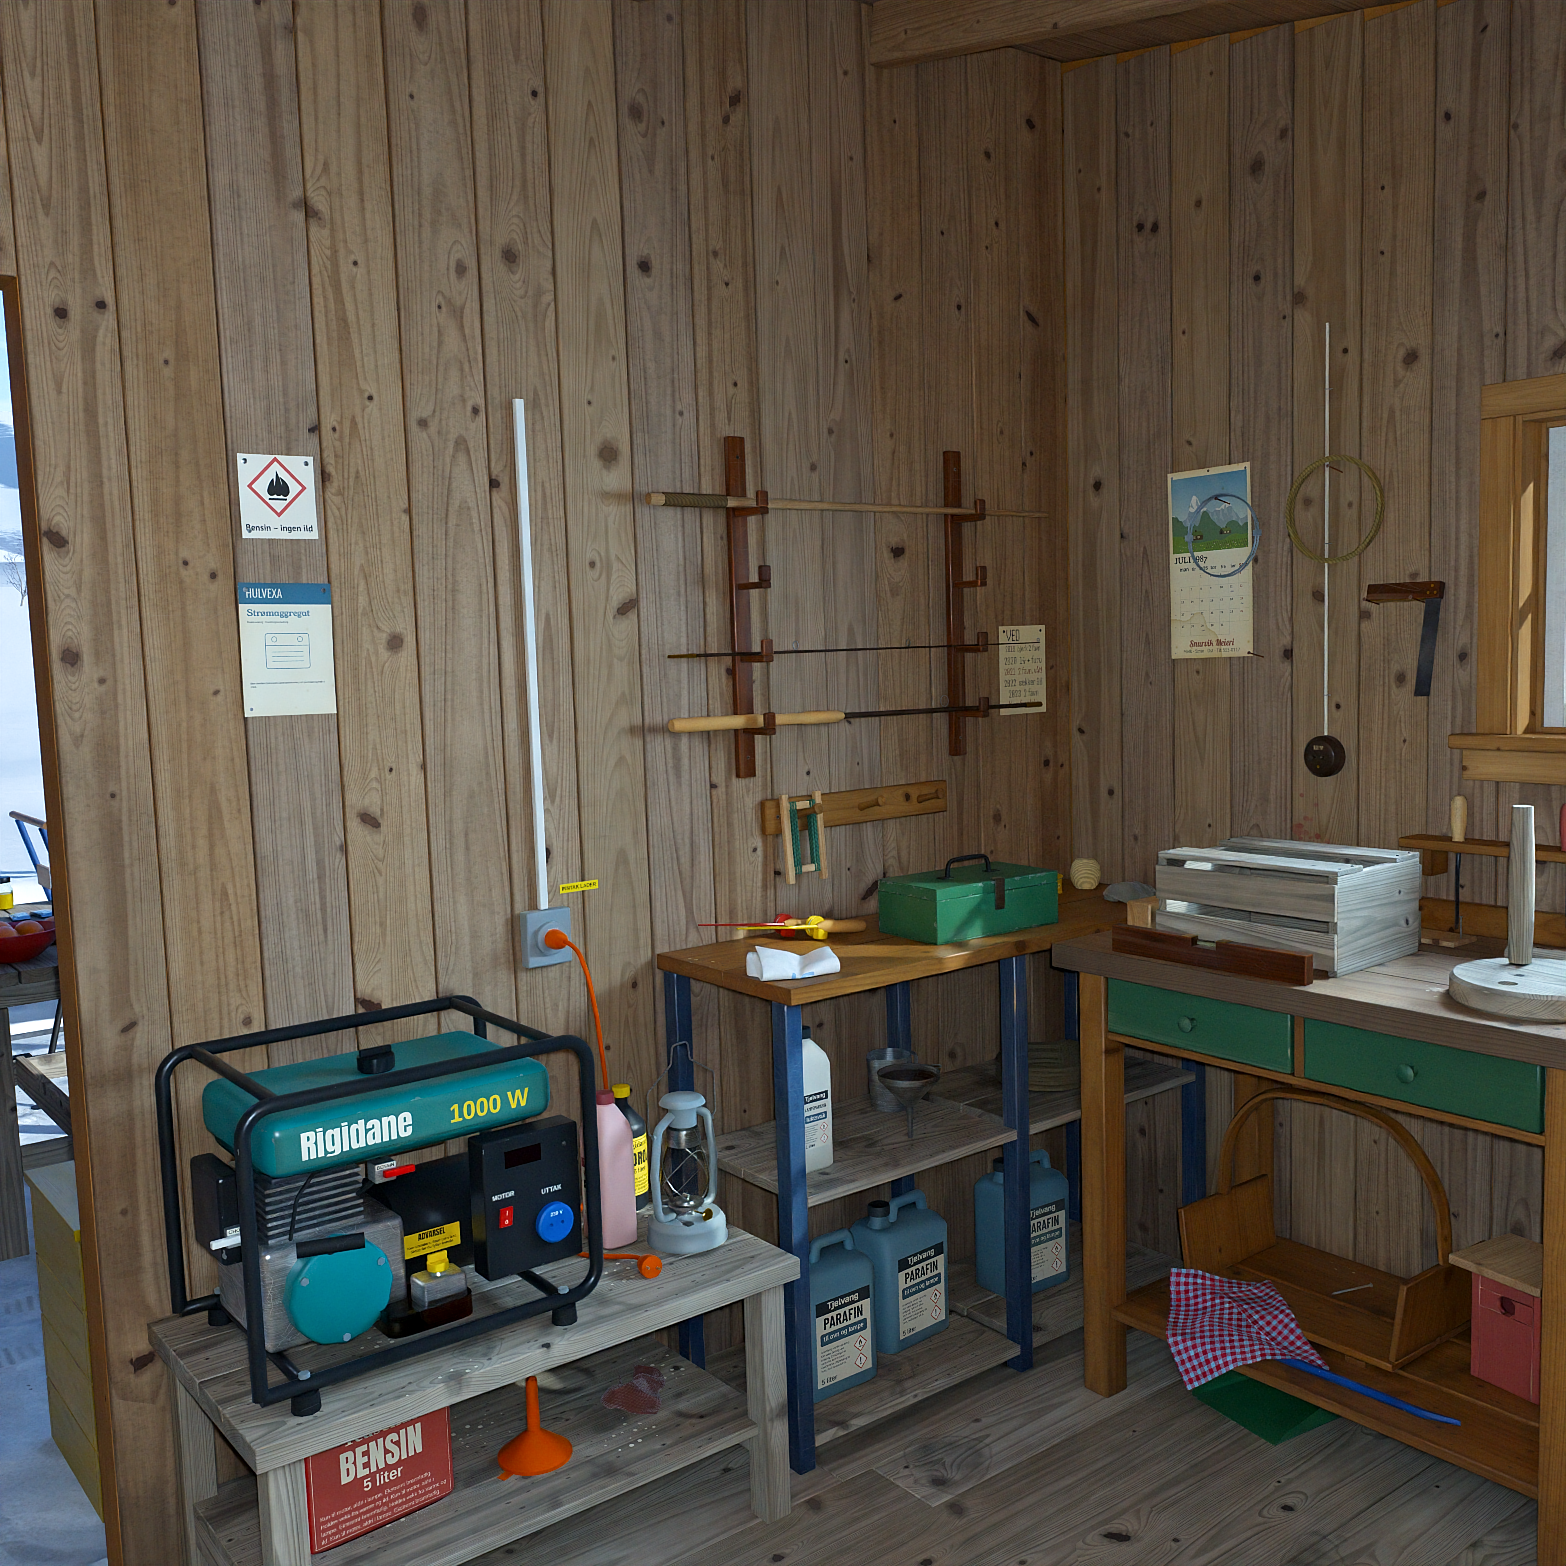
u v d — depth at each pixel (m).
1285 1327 2.742
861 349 3.127
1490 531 2.740
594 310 2.736
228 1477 2.454
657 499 2.765
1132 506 3.390
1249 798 3.213
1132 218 3.321
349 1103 2.131
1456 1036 2.254
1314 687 3.068
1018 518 3.439
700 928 2.963
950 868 3.126
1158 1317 2.853
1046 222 3.434
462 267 2.575
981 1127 2.991
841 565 3.129
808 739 3.100
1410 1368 2.630
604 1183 2.556
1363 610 2.970
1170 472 3.302
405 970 2.589
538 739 2.702
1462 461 2.785
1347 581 2.990
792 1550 2.464
